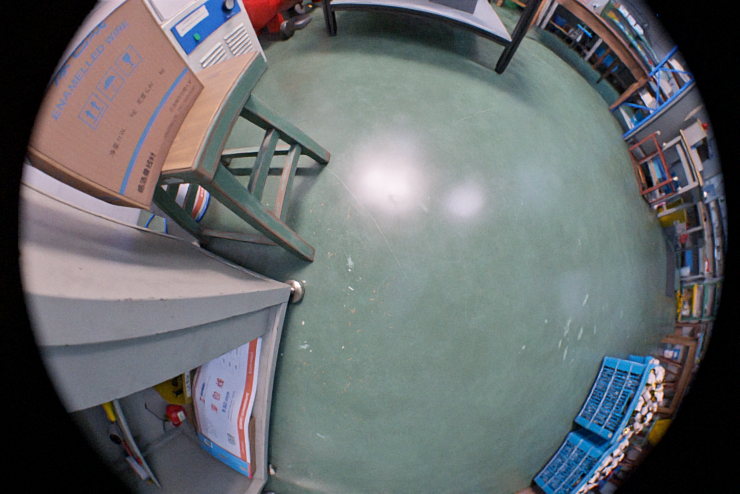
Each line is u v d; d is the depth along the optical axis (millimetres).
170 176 161
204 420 294
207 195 589
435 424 444
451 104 684
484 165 625
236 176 617
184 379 326
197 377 347
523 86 749
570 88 818
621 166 684
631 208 613
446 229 578
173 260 246
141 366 84
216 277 286
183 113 163
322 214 587
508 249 565
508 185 611
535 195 606
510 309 524
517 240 571
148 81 86
